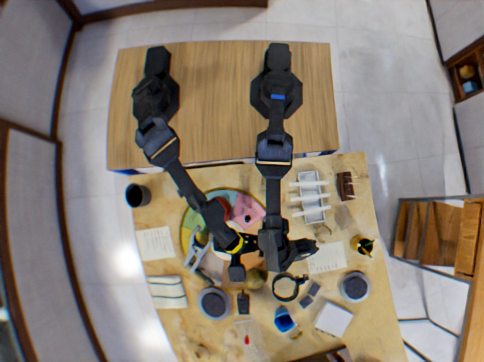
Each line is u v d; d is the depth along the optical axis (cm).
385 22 241.2
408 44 251.2
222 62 81.6
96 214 82.1
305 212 89.2
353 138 203.1
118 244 89.8
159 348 84.9
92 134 87.8
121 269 86.4
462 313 224.8
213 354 57.5
